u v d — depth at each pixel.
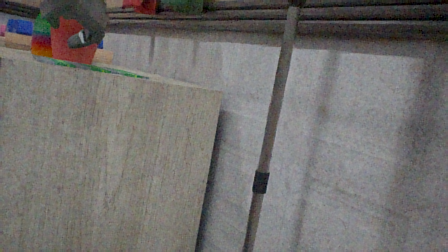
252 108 0.857
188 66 1.077
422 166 0.561
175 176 0.880
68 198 0.773
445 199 0.534
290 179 0.756
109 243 0.833
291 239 0.744
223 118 0.937
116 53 1.489
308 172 0.723
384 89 0.616
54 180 0.753
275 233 0.778
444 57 0.548
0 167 0.703
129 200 0.837
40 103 0.715
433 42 0.561
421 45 0.575
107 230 0.825
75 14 0.700
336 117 0.683
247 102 0.872
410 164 0.575
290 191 0.754
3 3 2.077
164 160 0.859
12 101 0.692
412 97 0.580
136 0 1.143
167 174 0.869
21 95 0.697
